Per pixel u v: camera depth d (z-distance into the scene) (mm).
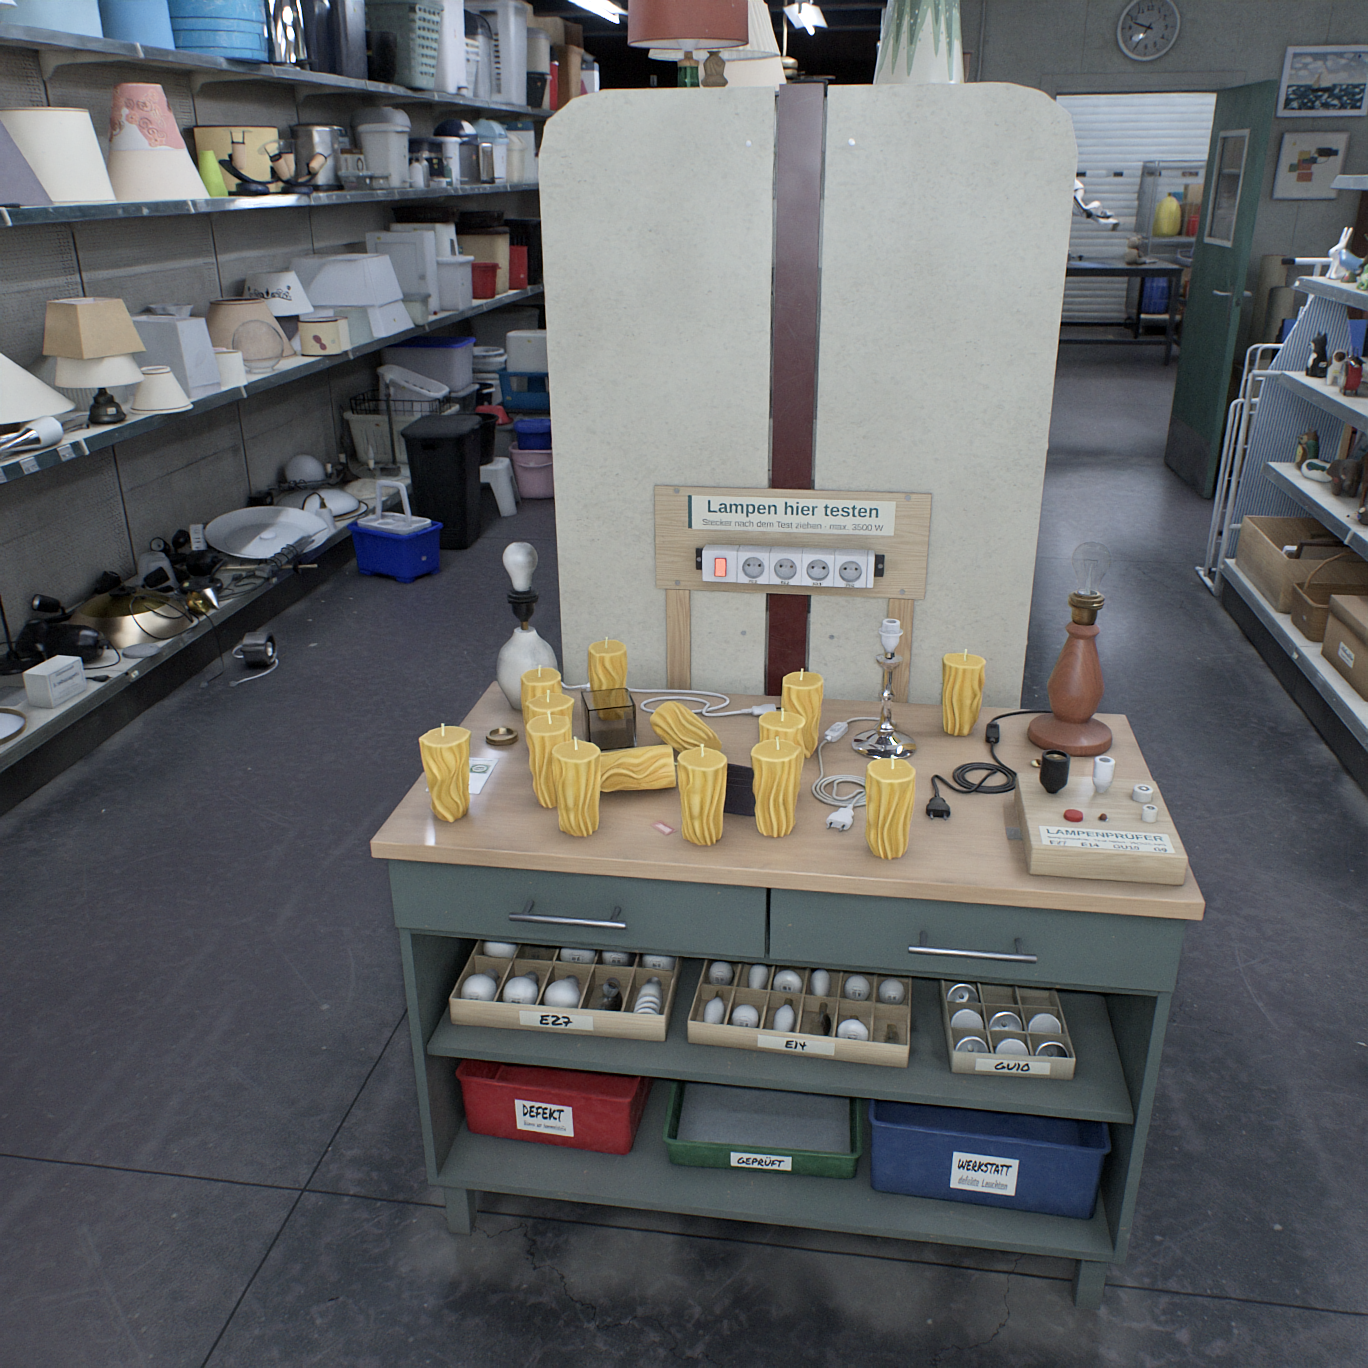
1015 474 2059
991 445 2047
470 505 6135
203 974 2791
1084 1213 1942
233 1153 2282
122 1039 2584
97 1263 2054
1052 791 1774
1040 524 6220
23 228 4360
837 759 1986
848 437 2078
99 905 3056
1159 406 9208
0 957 2857
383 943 2897
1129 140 12974
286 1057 2528
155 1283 2017
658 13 1942
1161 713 4074
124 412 4097
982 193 1904
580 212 2005
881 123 1888
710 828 1724
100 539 4887
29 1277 2029
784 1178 2034
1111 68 6727
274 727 4024
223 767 3757
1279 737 3898
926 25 1927
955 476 2076
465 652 4631
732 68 2557
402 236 6634
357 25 5933
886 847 1686
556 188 1996
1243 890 3081
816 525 2139
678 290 2028
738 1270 2032
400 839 1759
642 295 2040
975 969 1707
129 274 4838
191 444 5502
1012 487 2068
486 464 6442
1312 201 6824
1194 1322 1934
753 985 2049
